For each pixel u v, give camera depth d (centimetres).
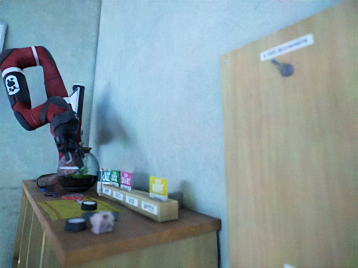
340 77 41.8
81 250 40.1
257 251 50.1
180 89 85.3
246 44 60.8
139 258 46.4
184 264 52.3
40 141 151.2
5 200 134.6
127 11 142.8
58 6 175.2
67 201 78.9
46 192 96.3
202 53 77.8
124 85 129.4
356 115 39.0
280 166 48.7
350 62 40.8
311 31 47.3
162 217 58.1
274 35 54.3
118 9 157.8
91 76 180.5
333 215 39.7
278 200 48.0
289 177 46.8
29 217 109.1
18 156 142.5
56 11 173.6
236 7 67.9
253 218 52.0
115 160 124.8
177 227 53.6
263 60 55.8
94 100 172.8
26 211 108.9
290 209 45.7
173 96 88.3
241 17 65.8
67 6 179.5
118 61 142.9
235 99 61.3
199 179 70.4
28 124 88.7
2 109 142.1
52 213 62.9
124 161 115.4
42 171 148.6
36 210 70.9
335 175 40.3
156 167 90.9
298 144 46.3
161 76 97.8
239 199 55.8
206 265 55.9
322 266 39.8
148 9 118.1
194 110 77.1
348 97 40.3
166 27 100.3
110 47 159.9
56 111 87.9
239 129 58.8
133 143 110.2
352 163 38.5
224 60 66.6
